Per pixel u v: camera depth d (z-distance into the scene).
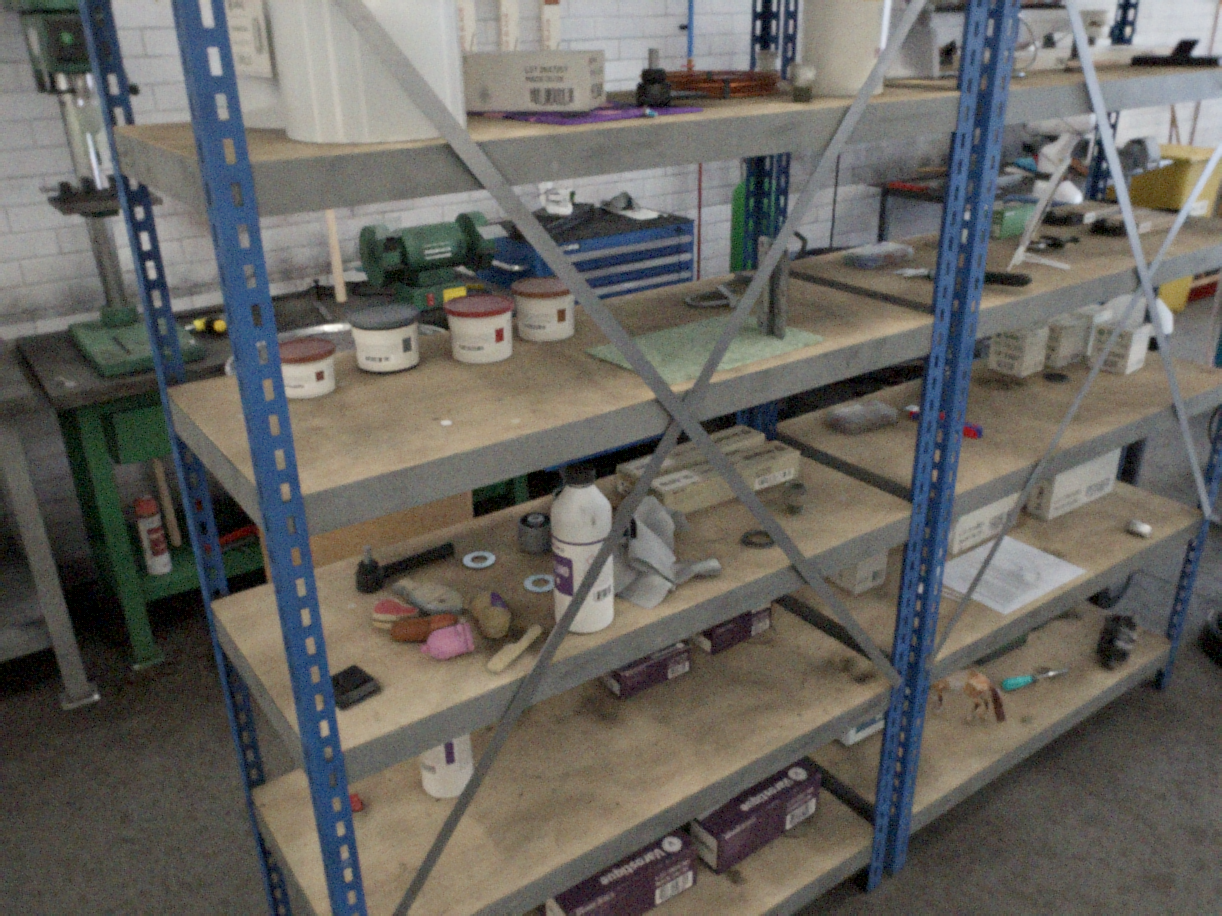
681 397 1.346
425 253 3.062
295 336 2.699
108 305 2.883
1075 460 2.026
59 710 2.714
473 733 1.794
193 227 3.168
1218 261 2.105
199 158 0.935
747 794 2.040
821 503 1.792
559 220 3.490
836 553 1.660
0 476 2.964
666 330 1.579
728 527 1.716
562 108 1.288
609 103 1.386
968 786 2.223
